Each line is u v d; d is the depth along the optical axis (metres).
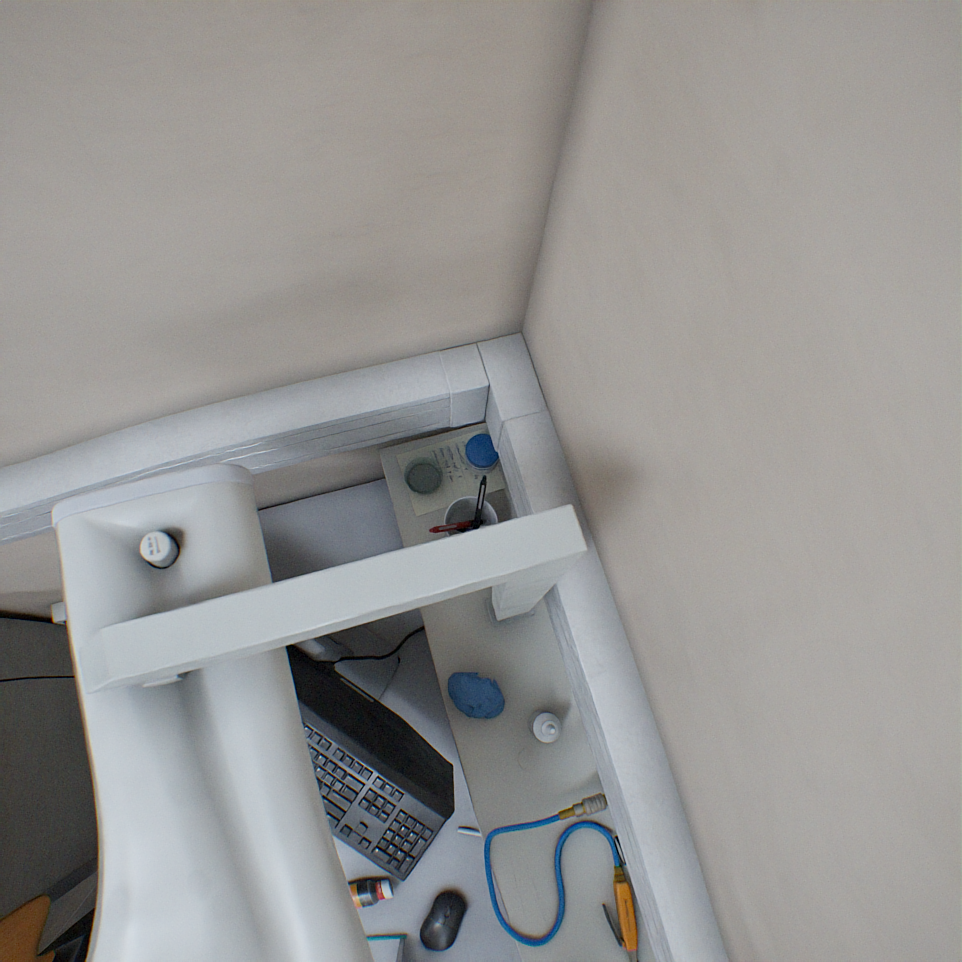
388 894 0.931
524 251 0.625
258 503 1.106
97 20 0.309
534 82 0.420
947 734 0.240
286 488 1.076
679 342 0.400
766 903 0.467
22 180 0.368
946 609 0.228
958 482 0.209
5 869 1.146
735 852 0.516
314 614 0.325
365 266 0.574
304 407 0.734
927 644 0.243
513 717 0.850
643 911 0.687
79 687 0.360
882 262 0.217
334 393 0.742
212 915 0.330
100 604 0.372
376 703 0.898
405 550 0.341
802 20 0.221
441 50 0.371
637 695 0.672
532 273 0.668
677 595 0.514
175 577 0.388
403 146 0.449
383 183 0.480
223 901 0.333
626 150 0.393
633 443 0.520
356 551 1.121
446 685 0.855
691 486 0.437
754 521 0.367
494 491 0.938
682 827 0.636
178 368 0.633
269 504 1.129
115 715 0.353
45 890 1.209
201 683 0.372
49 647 1.367
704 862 0.607
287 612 0.324
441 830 1.002
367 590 0.332
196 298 0.538
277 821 0.356
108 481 0.695
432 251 0.582
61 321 0.491
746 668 0.425
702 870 0.619
